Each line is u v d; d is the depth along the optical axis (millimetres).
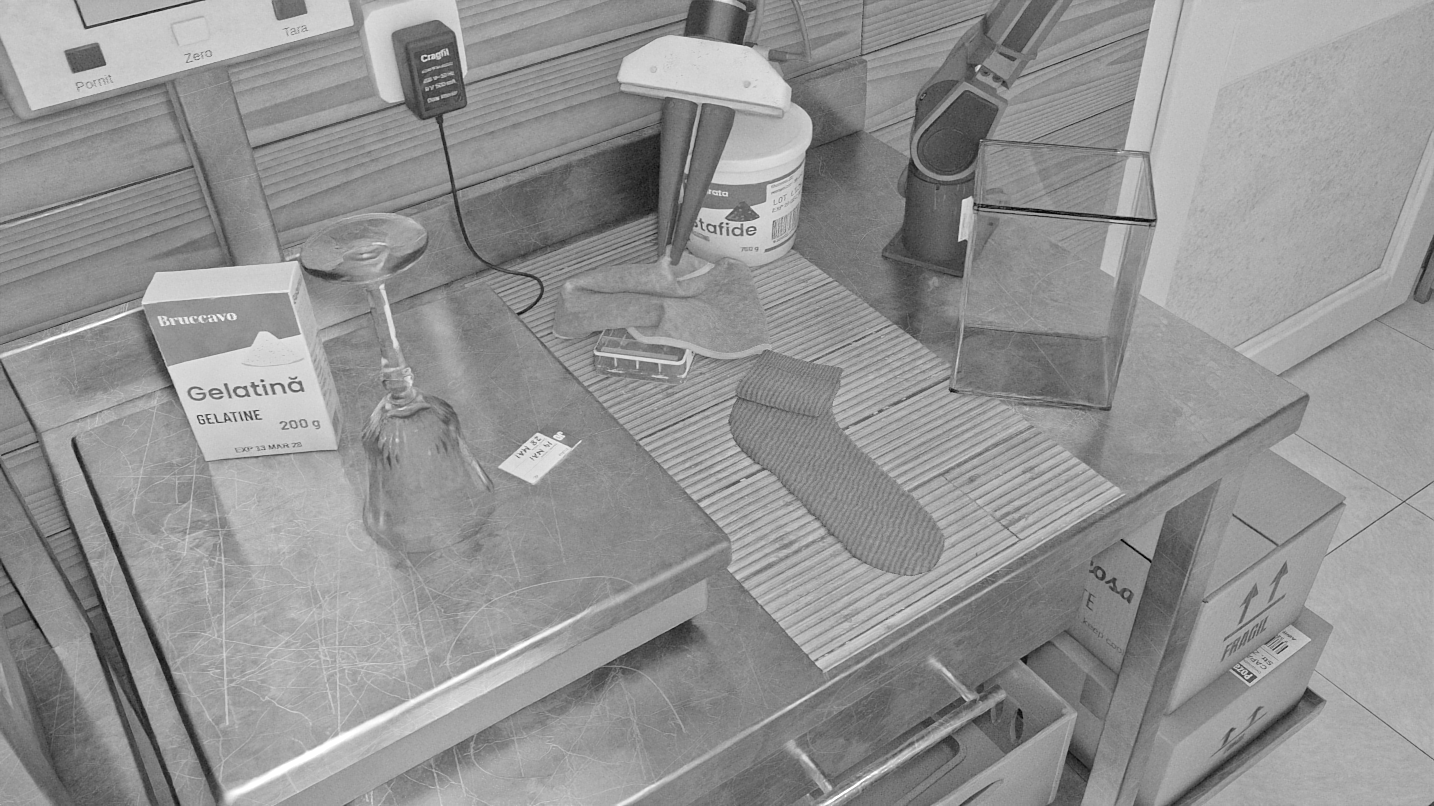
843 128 1307
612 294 1042
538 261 1147
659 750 737
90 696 1027
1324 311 2280
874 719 874
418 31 967
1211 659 1415
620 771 726
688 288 1043
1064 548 860
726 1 989
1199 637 1346
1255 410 956
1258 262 2068
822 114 1279
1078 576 943
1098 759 1326
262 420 803
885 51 1315
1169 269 1863
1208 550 1089
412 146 1057
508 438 829
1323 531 1407
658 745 739
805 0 1216
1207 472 932
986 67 1004
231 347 764
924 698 903
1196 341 1025
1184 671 1379
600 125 1156
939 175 1055
